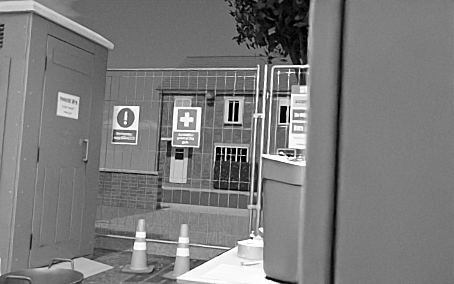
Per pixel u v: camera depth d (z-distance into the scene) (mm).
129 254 4995
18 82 3674
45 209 3906
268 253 1355
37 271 2736
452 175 163
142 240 4265
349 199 172
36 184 3803
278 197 1341
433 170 165
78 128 4316
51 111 3946
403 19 172
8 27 3742
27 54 3671
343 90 177
